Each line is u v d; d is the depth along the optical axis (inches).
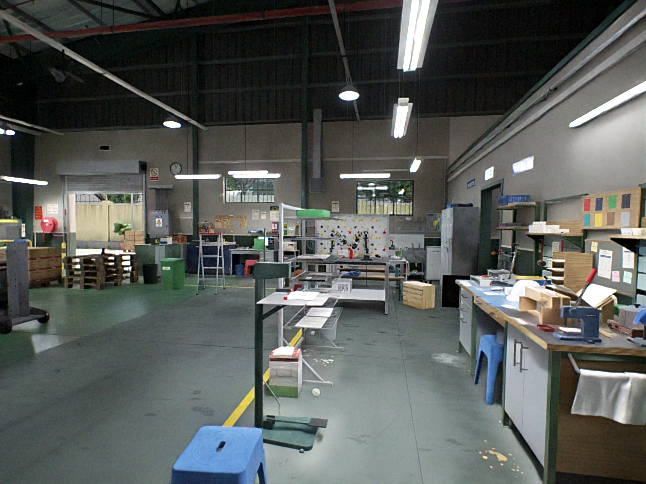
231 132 393.19
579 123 117.20
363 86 371.24
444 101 359.17
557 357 66.84
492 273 138.38
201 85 400.75
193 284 315.57
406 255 345.94
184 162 404.21
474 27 350.24
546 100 143.88
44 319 184.29
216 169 398.11
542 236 140.91
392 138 364.41
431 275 349.94
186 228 407.49
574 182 121.71
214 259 375.93
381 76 367.94
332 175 376.51
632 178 93.42
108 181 419.68
